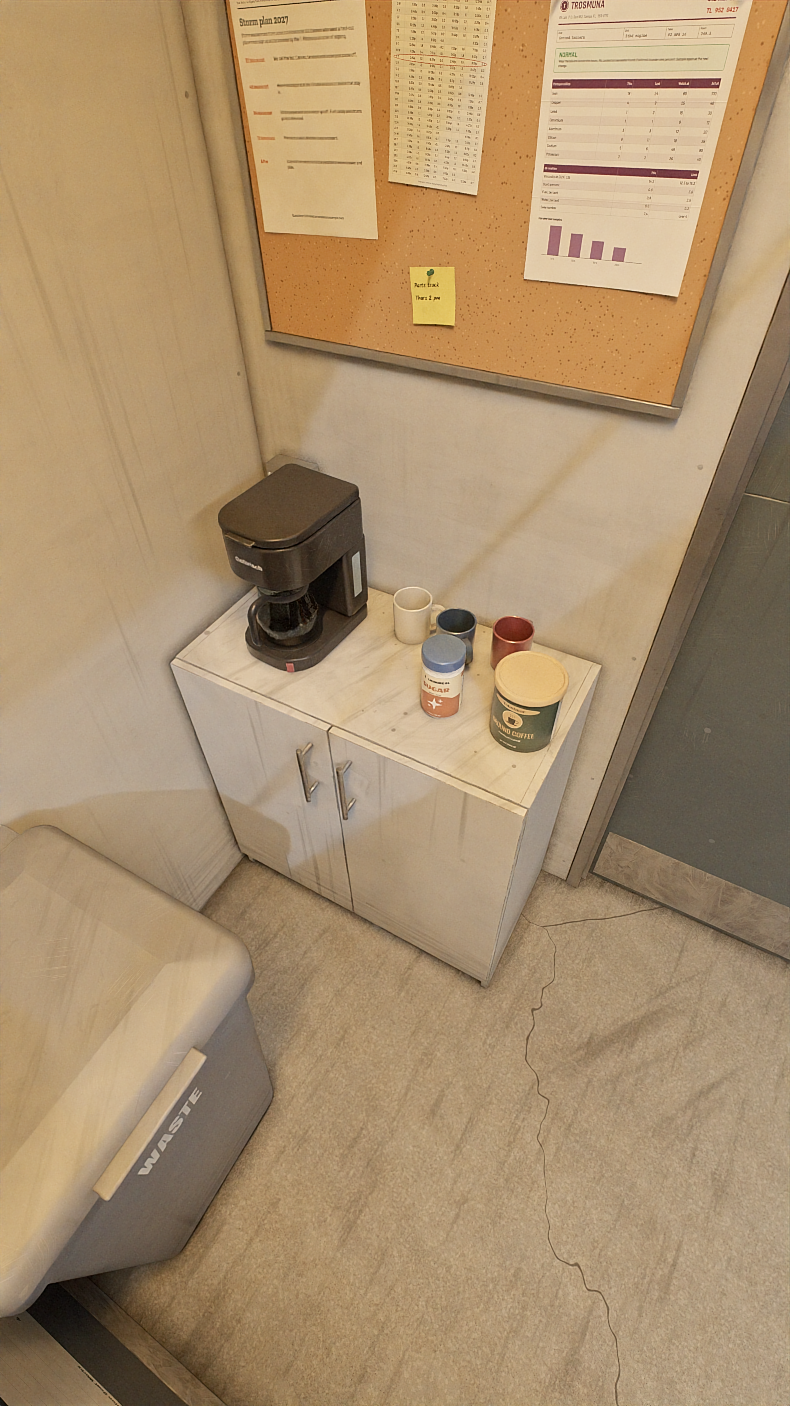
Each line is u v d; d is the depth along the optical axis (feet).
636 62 2.405
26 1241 2.377
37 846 3.468
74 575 3.663
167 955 3.039
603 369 3.152
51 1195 2.460
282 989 5.763
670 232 2.680
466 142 2.825
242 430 4.428
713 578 3.799
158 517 4.051
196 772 5.384
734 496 3.389
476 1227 4.625
